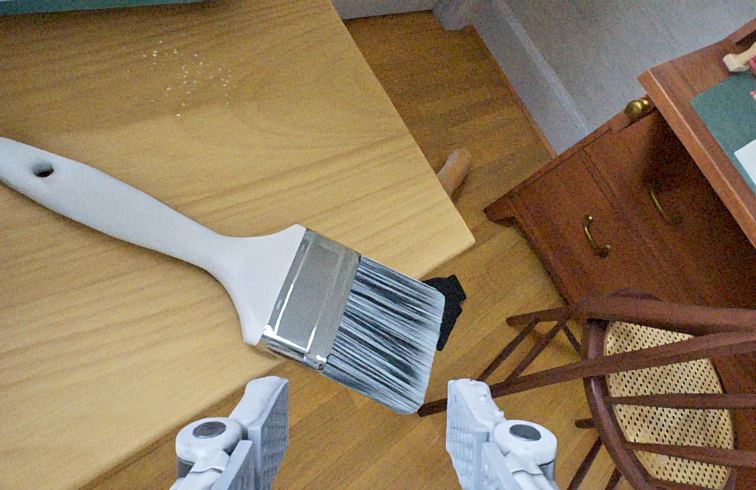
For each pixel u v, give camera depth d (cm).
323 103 32.6
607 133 107.5
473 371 121.0
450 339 121.5
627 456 74.6
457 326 124.2
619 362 68.6
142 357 21.4
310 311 24.1
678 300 109.0
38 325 20.1
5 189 21.5
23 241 21.0
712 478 81.7
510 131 169.6
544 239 132.2
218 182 26.6
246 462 10.4
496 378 123.6
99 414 19.9
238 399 92.2
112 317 21.5
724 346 53.9
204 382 22.2
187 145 26.6
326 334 24.0
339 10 143.5
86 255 22.0
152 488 80.4
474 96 167.6
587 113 161.7
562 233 126.9
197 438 10.9
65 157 23.2
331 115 32.5
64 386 19.7
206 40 30.0
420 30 167.9
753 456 55.4
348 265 26.2
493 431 12.0
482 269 136.5
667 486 70.4
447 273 129.7
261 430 11.8
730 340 53.4
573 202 120.8
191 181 25.8
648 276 112.5
